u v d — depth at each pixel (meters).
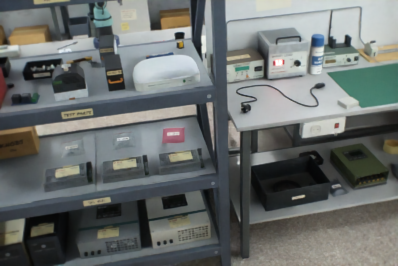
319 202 2.479
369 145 2.908
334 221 2.662
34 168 2.213
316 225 2.642
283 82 2.310
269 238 2.573
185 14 4.833
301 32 2.498
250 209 2.458
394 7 2.527
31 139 2.270
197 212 2.398
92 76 2.000
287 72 2.317
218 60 1.785
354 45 2.604
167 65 1.845
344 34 2.555
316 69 2.342
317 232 2.595
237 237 2.591
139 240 2.300
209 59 2.478
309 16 2.458
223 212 2.210
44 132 3.647
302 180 2.639
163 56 1.918
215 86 1.858
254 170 2.605
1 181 2.138
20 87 1.940
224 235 2.293
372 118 3.218
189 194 2.523
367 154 2.667
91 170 2.164
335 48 2.455
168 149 2.298
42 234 2.198
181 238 2.344
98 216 2.405
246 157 2.099
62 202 2.002
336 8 2.464
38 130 3.677
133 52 2.209
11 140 2.249
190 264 2.441
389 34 2.610
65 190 2.060
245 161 2.110
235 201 2.517
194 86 1.873
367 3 2.483
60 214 2.340
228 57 2.330
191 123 2.499
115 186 2.068
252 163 2.804
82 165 2.131
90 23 5.069
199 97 1.859
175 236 2.328
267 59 2.283
